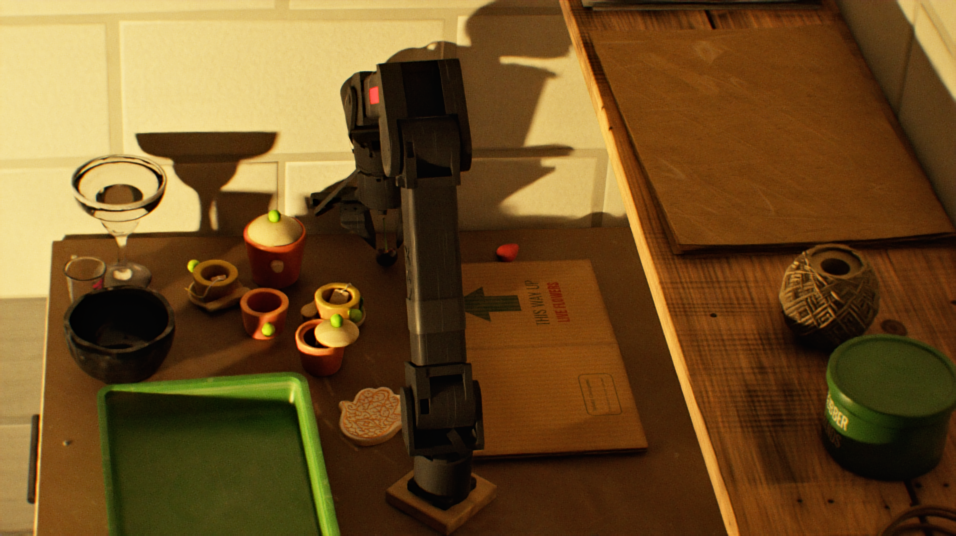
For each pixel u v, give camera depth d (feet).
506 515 7.726
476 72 8.783
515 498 7.802
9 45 8.452
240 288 8.634
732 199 5.864
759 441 5.105
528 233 9.158
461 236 9.112
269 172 8.935
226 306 8.582
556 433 8.031
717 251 5.711
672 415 8.232
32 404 9.475
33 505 9.805
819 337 5.346
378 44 8.656
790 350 5.398
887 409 4.913
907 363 5.057
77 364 8.277
